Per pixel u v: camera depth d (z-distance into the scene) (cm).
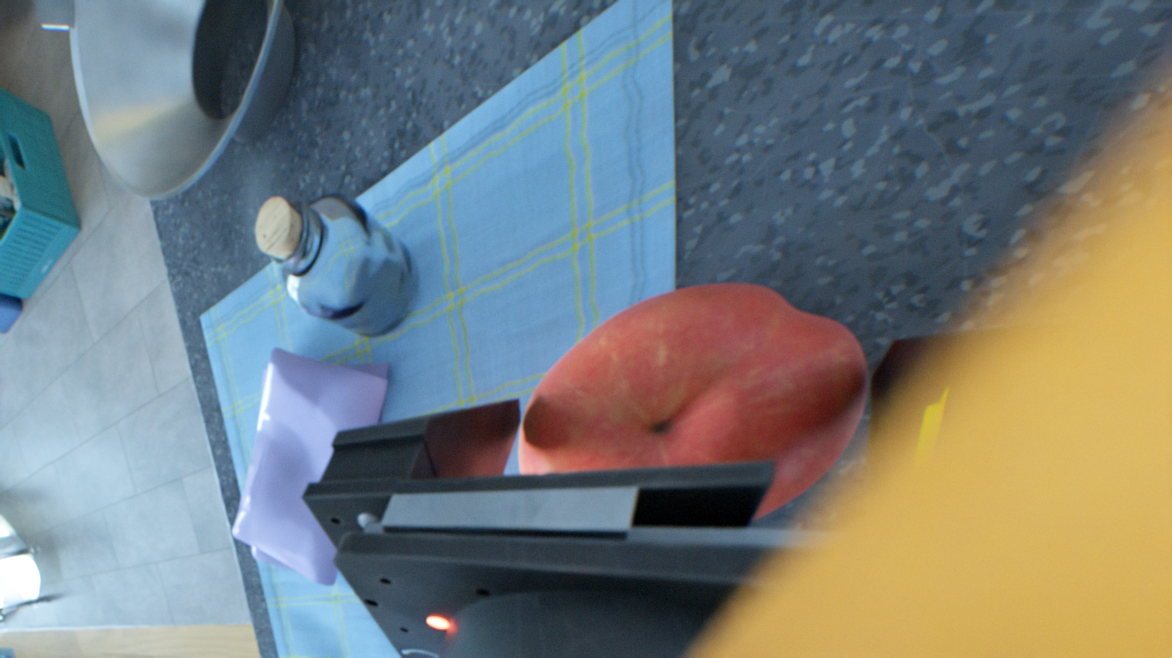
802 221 14.0
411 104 19.1
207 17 21.6
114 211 141.9
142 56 22.1
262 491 27.2
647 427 12.7
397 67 19.0
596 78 15.7
